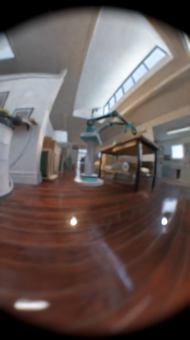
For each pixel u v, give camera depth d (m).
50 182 0.963
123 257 0.121
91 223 0.295
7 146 0.309
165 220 0.240
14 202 0.295
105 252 0.146
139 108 1.645
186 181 1.758
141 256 0.109
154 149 0.915
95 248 0.162
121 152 1.281
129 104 1.610
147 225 0.246
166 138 2.824
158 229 0.199
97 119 0.942
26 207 0.299
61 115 2.456
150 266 0.068
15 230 0.136
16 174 0.643
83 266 0.098
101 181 1.176
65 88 1.161
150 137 2.207
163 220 0.246
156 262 0.072
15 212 0.224
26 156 0.697
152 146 0.883
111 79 1.219
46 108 0.692
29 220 0.219
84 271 0.084
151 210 0.372
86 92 1.675
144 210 0.387
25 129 0.636
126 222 0.295
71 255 0.127
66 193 0.646
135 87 0.971
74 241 0.184
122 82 1.348
